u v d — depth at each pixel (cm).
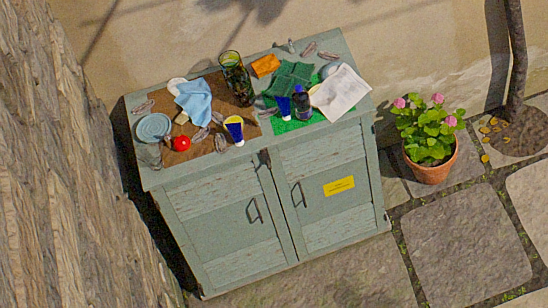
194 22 299.8
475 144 402.8
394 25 343.2
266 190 314.3
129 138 329.0
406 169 394.5
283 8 312.1
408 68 366.9
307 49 320.1
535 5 370.7
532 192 385.5
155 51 302.3
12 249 159.2
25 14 230.2
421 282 358.7
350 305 352.7
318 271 362.7
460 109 373.2
